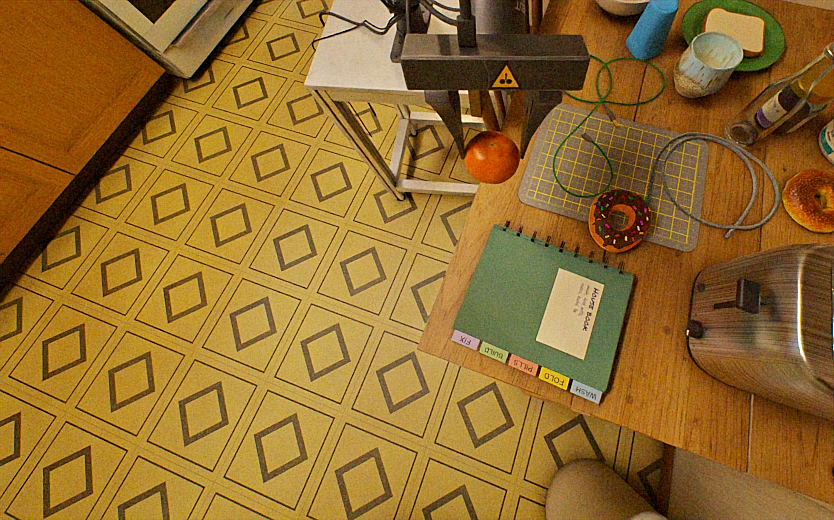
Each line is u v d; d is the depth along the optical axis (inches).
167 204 55.70
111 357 47.42
